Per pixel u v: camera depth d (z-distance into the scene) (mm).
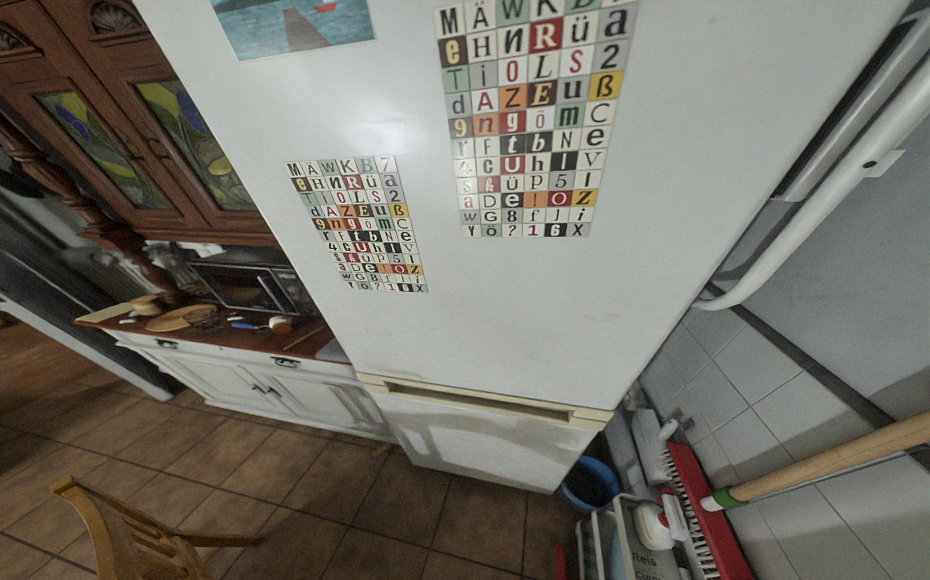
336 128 277
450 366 548
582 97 220
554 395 541
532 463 839
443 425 776
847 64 181
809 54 181
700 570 555
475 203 300
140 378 1471
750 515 476
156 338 1029
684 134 223
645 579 569
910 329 319
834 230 417
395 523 1035
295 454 1292
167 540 629
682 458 617
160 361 1208
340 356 762
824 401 389
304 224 373
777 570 418
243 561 944
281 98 268
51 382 1766
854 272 383
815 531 376
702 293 702
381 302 454
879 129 231
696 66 196
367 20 215
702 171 238
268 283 904
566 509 1064
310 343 852
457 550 958
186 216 868
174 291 1110
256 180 340
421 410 735
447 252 355
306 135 288
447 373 570
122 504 609
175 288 1109
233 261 913
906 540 292
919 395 304
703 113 212
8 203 1468
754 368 513
